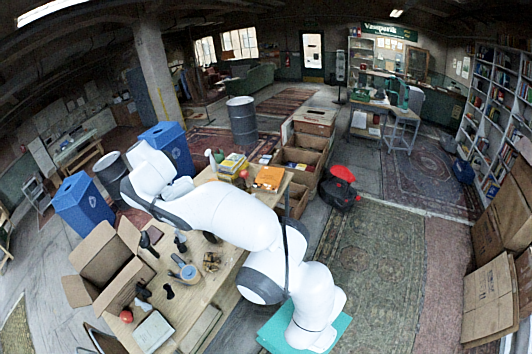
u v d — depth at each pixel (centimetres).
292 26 542.3
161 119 374.5
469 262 105.4
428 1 168.1
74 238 201.3
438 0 147.9
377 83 498.1
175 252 98.0
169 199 64.4
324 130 236.3
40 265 156.5
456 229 139.6
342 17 438.8
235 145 332.0
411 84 322.0
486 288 61.3
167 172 48.0
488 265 71.4
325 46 540.6
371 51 468.0
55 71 341.1
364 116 321.6
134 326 64.1
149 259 94.9
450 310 83.1
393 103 379.1
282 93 561.1
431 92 299.8
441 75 366.4
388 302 113.4
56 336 84.3
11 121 241.2
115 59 457.7
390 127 333.4
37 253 173.9
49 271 151.6
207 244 100.6
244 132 313.5
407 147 272.9
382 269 137.2
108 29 281.5
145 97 429.8
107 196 269.6
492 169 132.9
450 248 127.0
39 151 350.6
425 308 96.5
